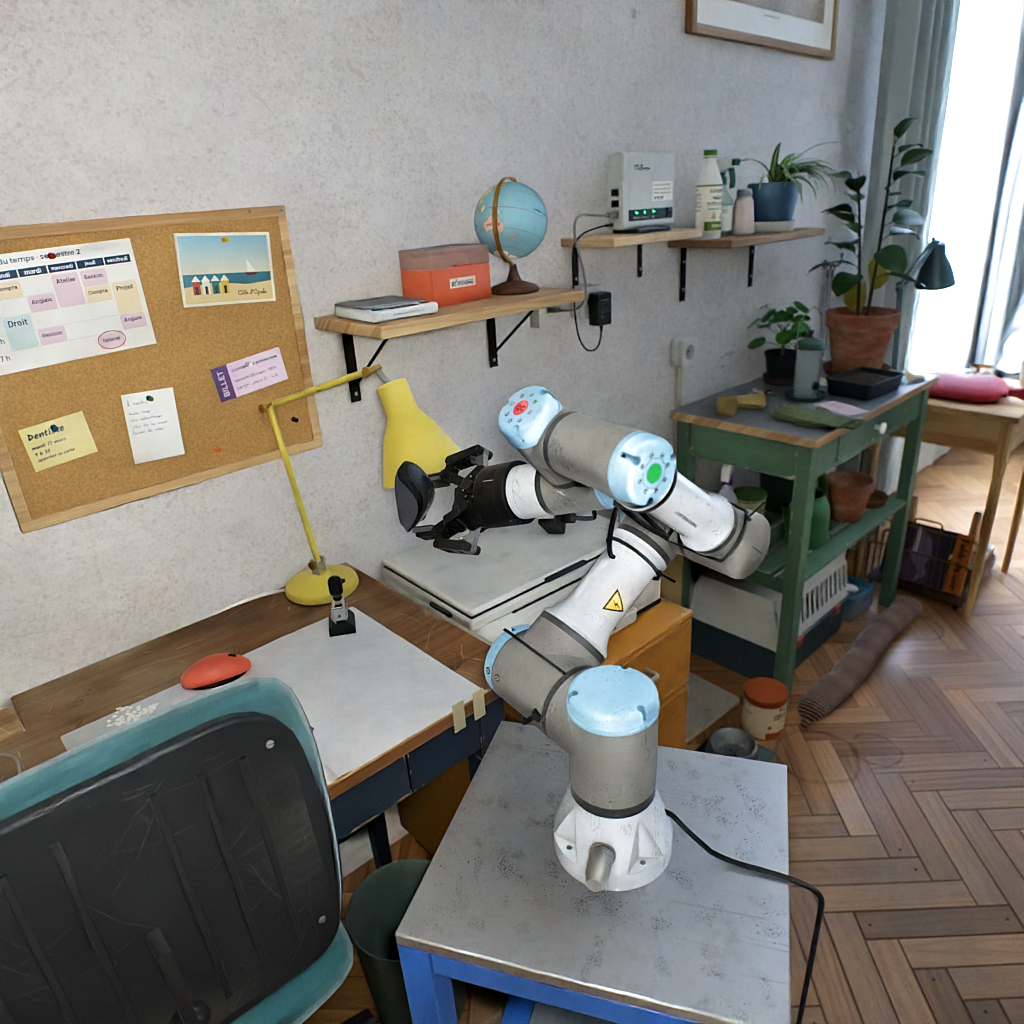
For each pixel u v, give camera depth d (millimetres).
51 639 1083
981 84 3119
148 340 1060
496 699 1058
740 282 2107
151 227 1023
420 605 1226
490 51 1342
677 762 904
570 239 1563
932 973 1323
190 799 646
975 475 3528
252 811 690
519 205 1280
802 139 2145
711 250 1971
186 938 663
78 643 1112
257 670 1073
